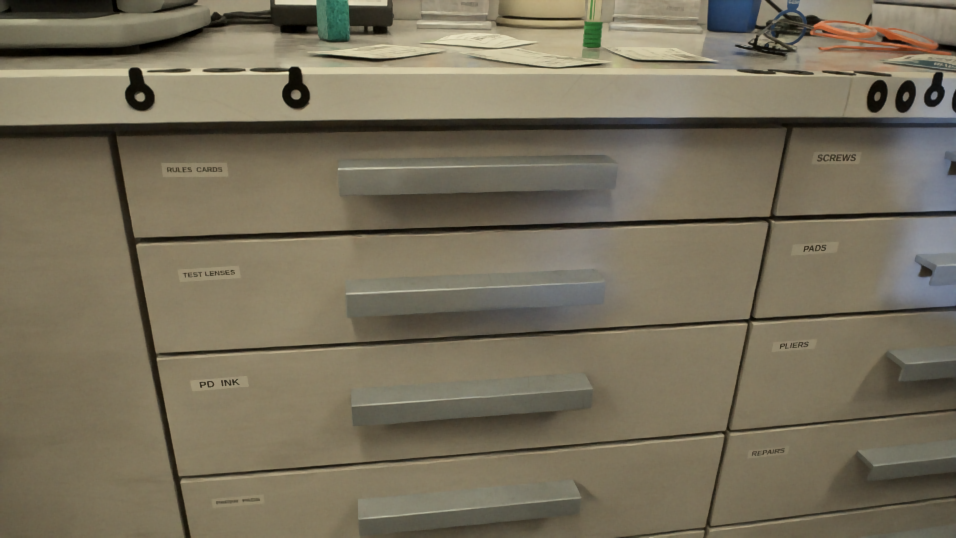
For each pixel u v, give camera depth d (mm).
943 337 648
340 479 600
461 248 531
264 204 493
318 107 453
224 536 604
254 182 486
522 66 501
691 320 593
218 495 586
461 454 619
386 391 562
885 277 608
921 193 579
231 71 440
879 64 592
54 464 549
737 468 671
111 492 568
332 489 603
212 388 544
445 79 459
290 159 484
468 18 864
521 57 544
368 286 516
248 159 479
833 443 679
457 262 536
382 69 467
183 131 475
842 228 580
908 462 673
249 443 570
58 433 539
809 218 580
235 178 483
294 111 452
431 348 562
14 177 458
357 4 721
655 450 644
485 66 496
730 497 686
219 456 571
